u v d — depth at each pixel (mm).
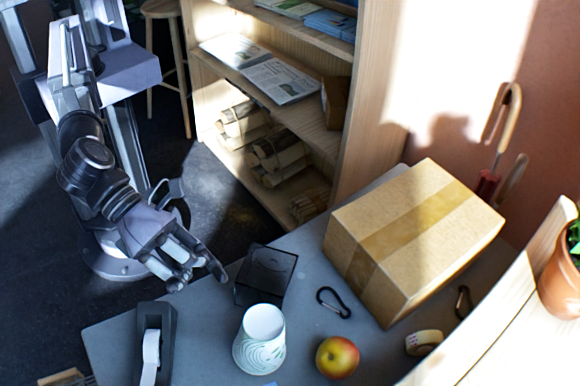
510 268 334
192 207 1677
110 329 539
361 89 804
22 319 1337
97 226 1496
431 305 429
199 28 1696
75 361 1161
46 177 2065
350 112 841
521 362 239
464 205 442
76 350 1197
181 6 1608
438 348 300
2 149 2393
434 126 917
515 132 656
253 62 1494
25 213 1853
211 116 1991
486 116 733
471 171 819
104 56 1146
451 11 745
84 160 506
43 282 1478
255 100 1301
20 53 1103
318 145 1031
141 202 503
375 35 731
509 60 627
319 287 518
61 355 1188
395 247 430
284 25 981
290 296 520
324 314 479
